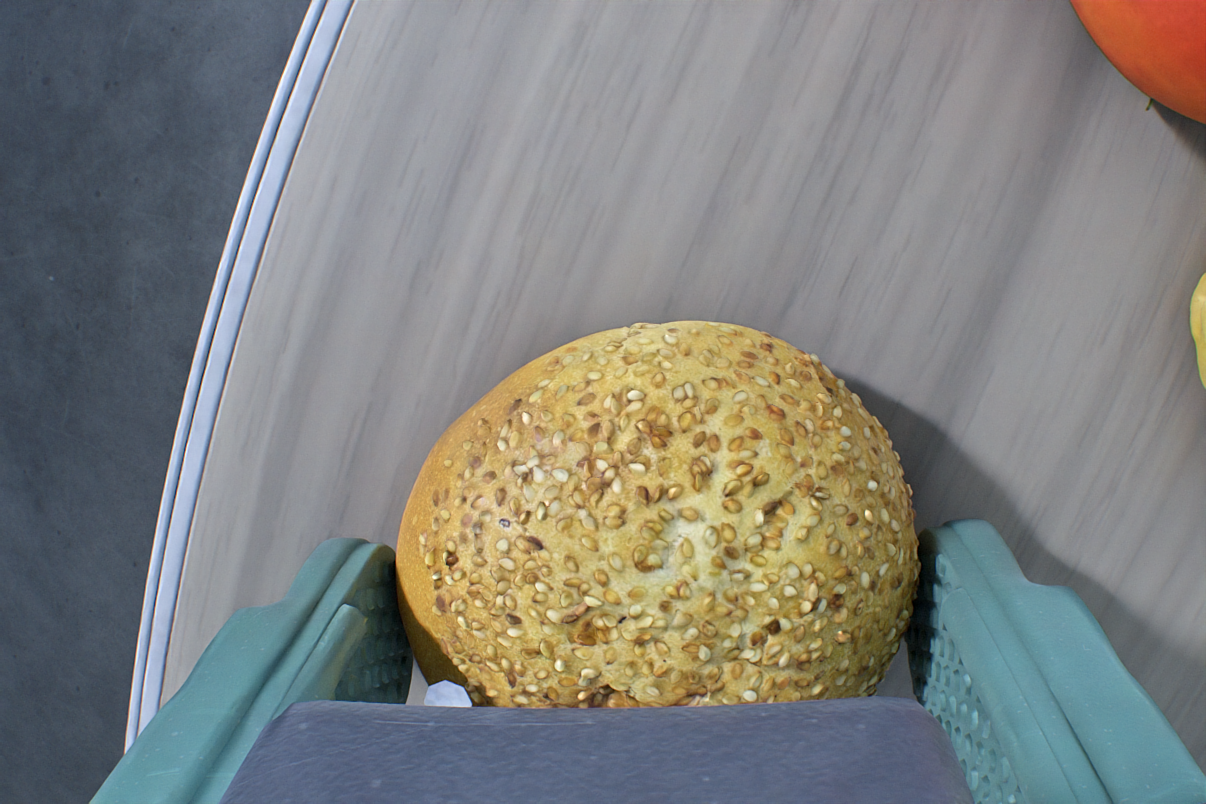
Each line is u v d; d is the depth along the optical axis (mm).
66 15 960
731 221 130
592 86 126
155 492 1126
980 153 125
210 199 1021
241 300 138
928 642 121
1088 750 74
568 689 111
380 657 126
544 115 127
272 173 132
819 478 108
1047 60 120
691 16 122
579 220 131
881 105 124
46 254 1046
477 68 125
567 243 132
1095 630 93
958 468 138
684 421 107
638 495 105
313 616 110
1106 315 130
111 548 1153
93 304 1062
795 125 126
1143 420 134
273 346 137
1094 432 135
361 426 140
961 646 99
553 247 132
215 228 1031
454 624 115
